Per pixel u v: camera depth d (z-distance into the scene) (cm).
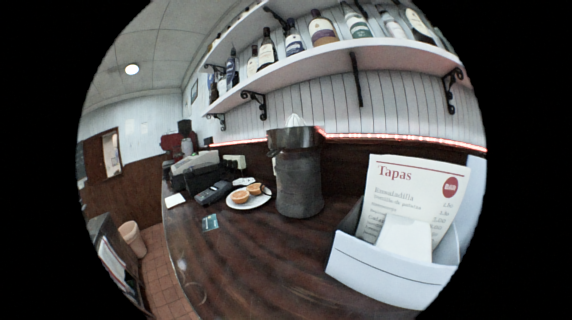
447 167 5.5
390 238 9.9
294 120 32.2
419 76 15.4
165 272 56.7
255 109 62.4
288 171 31.6
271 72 33.8
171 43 52.5
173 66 94.0
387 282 6.1
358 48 17.6
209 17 44.6
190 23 40.8
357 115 35.1
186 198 48.3
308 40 35.2
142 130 118.6
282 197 34.9
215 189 48.2
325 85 38.6
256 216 36.3
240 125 73.1
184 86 156.2
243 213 38.1
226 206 42.6
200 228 29.1
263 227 31.0
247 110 66.3
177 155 99.7
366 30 15.0
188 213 36.2
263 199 44.5
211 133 103.4
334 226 27.9
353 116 36.0
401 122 25.9
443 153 15.0
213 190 47.5
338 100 37.6
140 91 92.7
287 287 13.7
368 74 28.0
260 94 53.6
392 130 28.7
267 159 62.6
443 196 6.0
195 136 141.3
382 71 24.4
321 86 39.6
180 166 59.5
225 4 35.1
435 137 17.1
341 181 42.2
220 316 6.4
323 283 13.4
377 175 16.2
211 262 18.1
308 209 32.4
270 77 37.5
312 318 7.1
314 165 31.5
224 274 15.8
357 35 17.7
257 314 8.3
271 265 18.9
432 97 14.5
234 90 45.9
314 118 45.0
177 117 176.3
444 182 6.0
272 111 56.1
